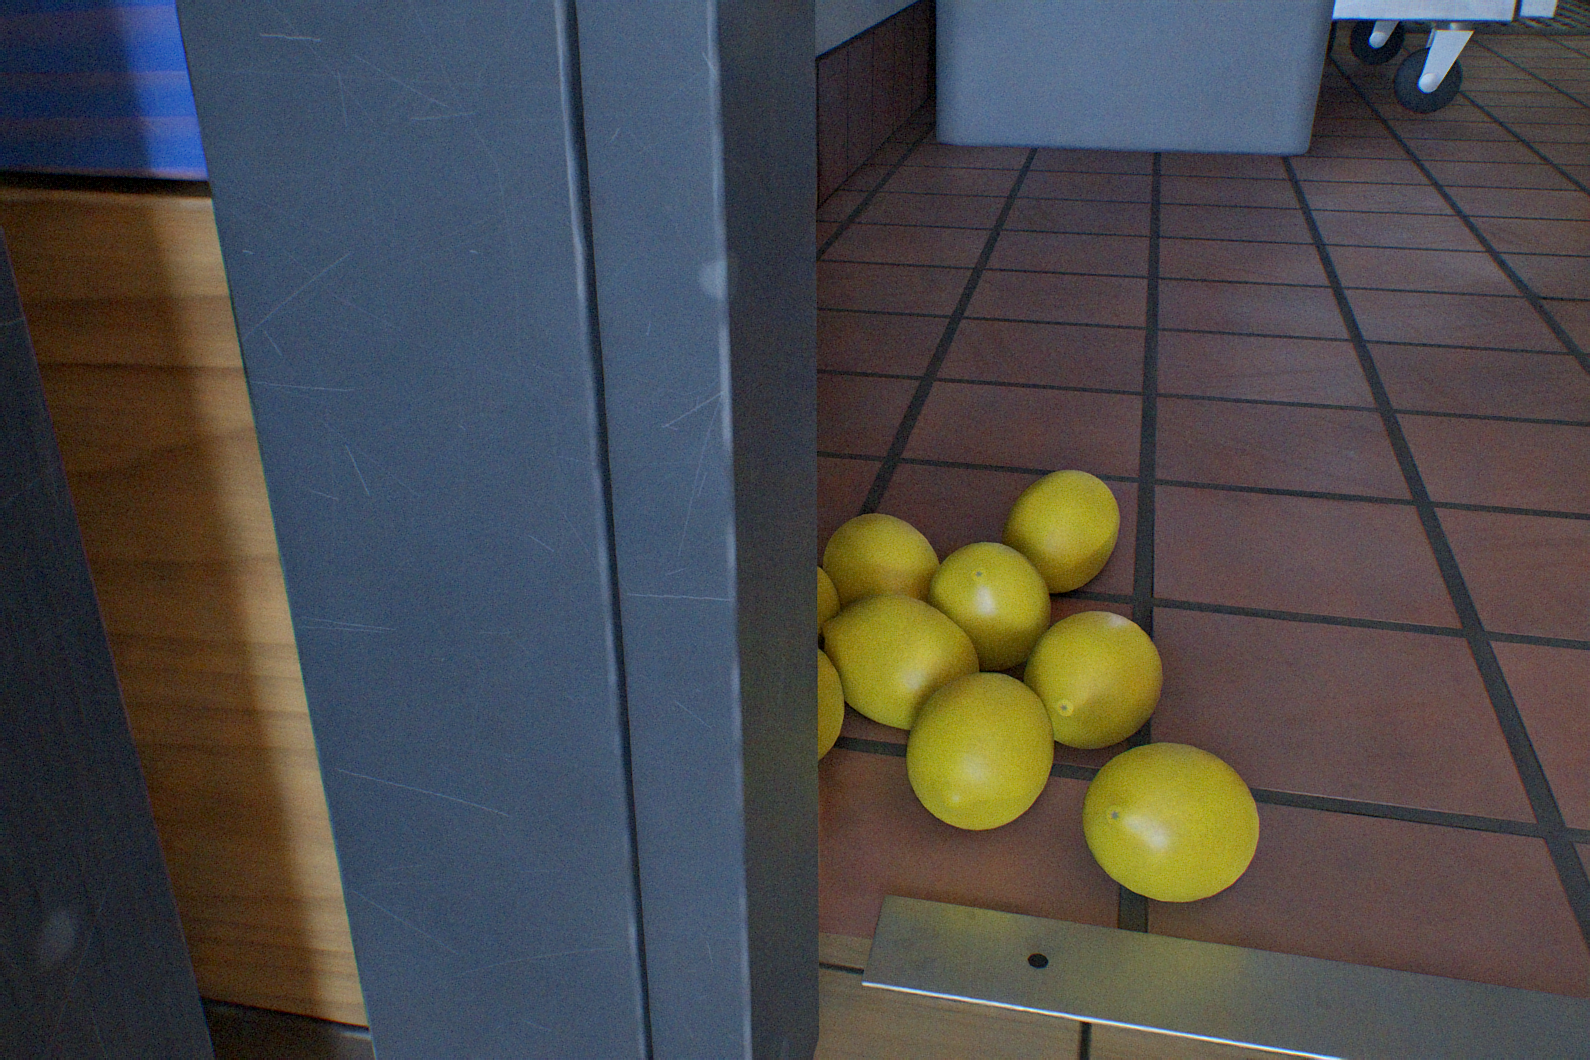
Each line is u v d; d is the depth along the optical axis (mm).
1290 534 753
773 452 301
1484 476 822
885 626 566
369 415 276
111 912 267
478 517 281
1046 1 1695
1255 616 671
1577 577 706
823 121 1453
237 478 300
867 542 632
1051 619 670
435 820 319
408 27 241
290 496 289
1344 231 1368
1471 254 1285
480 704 301
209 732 334
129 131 271
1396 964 459
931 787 501
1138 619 669
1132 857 454
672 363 263
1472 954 463
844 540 642
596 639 287
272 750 332
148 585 318
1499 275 1219
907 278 1224
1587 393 948
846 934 473
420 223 256
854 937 472
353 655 303
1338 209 1455
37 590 240
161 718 335
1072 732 543
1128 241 1338
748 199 263
